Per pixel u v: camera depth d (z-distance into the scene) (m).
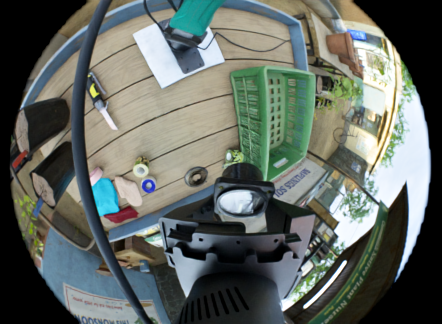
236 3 0.140
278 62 0.368
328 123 2.603
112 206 0.357
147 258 1.056
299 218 0.065
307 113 0.400
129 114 0.271
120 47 0.144
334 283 0.678
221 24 0.215
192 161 0.454
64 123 0.131
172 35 0.120
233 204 0.136
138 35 0.141
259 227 1.253
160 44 0.190
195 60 0.251
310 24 0.185
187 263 0.053
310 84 0.315
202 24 0.096
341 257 1.281
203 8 0.060
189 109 0.351
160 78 0.249
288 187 1.584
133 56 0.184
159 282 2.005
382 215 0.468
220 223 0.069
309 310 0.502
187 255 0.055
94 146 0.248
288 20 0.202
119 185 0.338
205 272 0.051
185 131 0.383
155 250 1.983
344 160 3.913
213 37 0.222
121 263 0.896
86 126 0.205
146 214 0.480
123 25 0.097
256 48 0.306
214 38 0.233
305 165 1.824
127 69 0.198
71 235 0.651
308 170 1.721
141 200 0.430
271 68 0.212
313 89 0.316
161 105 0.305
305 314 0.459
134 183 0.377
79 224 0.868
